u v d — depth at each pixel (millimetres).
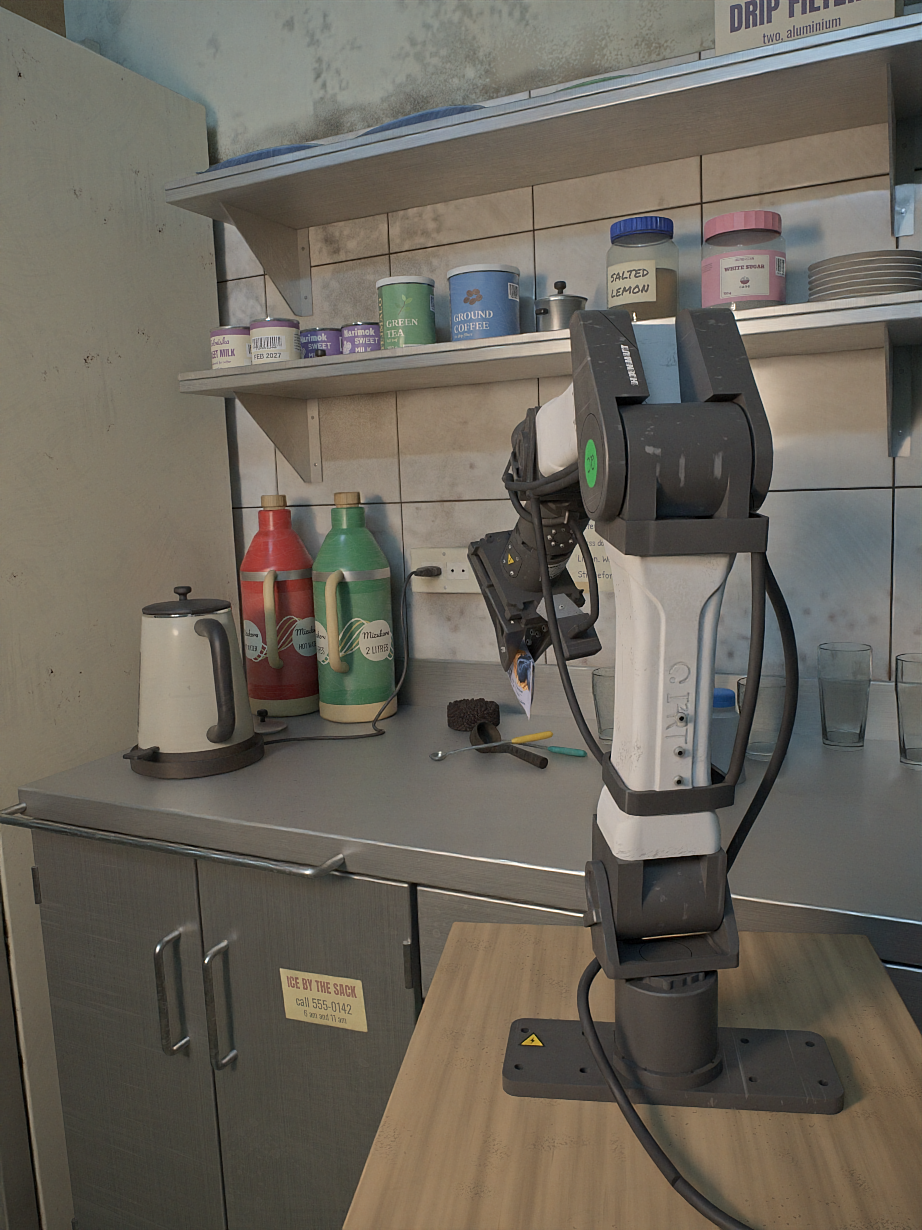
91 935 1222
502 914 950
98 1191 1290
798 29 1078
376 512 1612
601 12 1339
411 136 1234
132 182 1459
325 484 1649
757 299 1151
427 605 1593
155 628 1249
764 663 1364
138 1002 1201
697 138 1237
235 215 1458
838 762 1201
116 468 1446
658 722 537
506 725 1453
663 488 498
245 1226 1173
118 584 1455
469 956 748
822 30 1067
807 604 1328
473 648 1567
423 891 987
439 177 1357
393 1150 530
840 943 743
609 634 1461
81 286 1377
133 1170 1251
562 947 756
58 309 1341
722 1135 531
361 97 1519
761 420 501
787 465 1314
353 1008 1049
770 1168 503
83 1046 1260
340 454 1627
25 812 1234
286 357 1419
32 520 1312
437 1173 510
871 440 1263
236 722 1283
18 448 1288
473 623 1560
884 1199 477
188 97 1664
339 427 1621
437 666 1583
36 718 1325
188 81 1660
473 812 1072
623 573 528
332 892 1040
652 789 549
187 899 1138
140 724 1277
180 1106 1194
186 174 1564
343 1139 1082
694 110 1142
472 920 966
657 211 1344
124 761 1335
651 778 547
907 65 1031
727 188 1299
